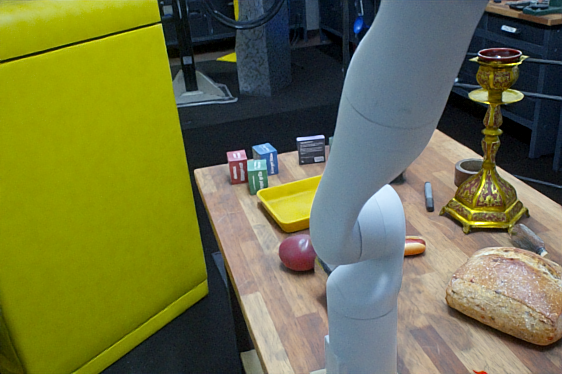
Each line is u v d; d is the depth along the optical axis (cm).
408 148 51.1
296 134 413.1
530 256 94.8
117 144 193.9
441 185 142.2
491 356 89.0
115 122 191.4
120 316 211.3
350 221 60.9
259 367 178.1
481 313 92.8
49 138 174.0
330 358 78.8
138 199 206.1
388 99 46.5
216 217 136.7
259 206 140.0
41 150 172.8
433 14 39.4
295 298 106.1
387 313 71.6
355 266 74.0
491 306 91.3
